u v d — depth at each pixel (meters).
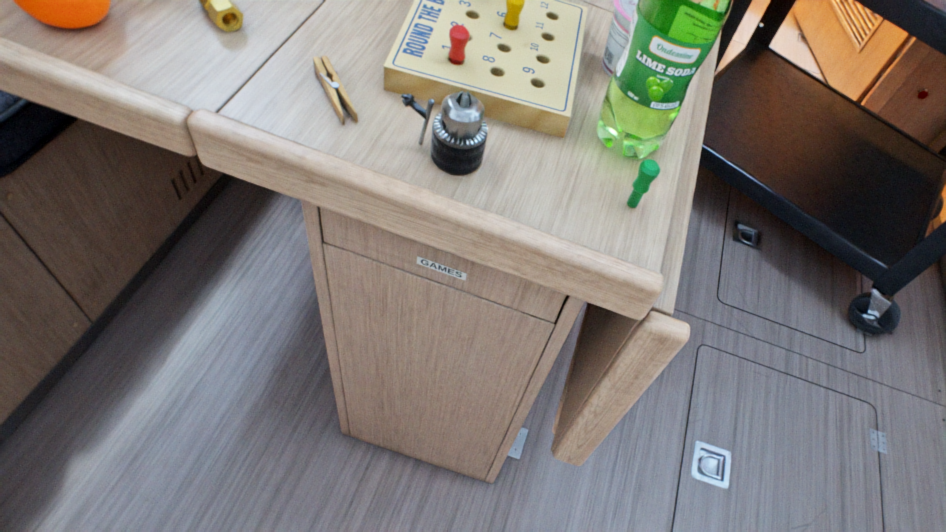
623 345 0.544
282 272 1.191
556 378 1.220
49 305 0.914
